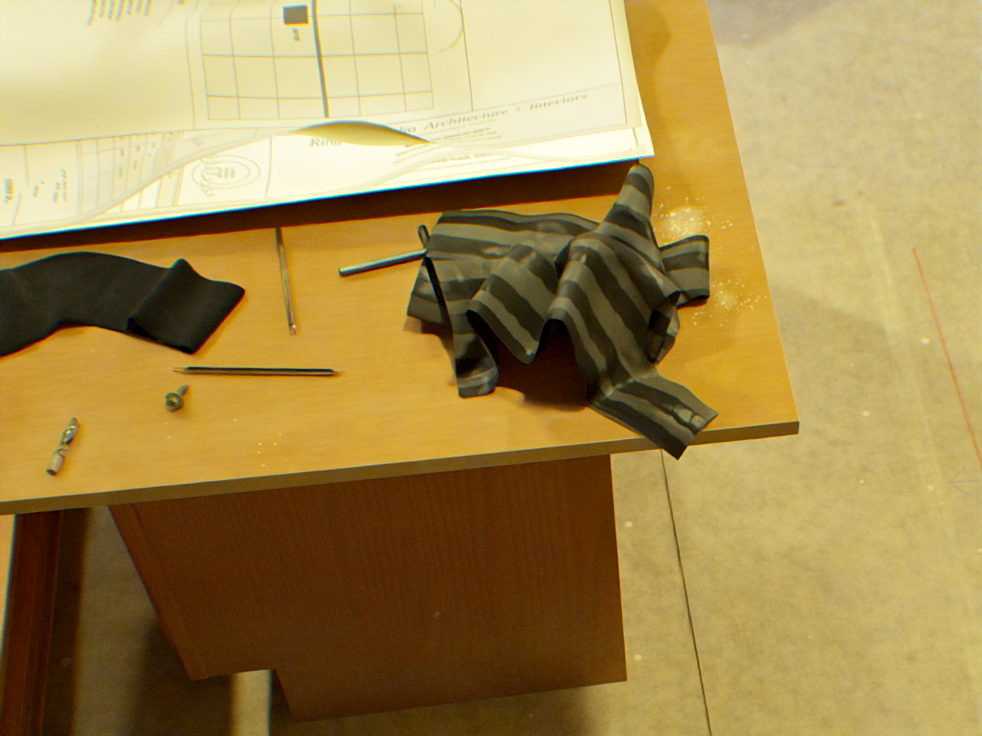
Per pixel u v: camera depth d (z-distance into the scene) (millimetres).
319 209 1449
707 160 1487
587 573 1957
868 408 2412
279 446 1296
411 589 1932
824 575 2240
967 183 2686
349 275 1403
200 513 1780
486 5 1538
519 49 1532
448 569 1913
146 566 1829
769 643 2177
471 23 1533
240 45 1505
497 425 1309
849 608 2209
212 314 1365
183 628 1921
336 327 1369
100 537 2274
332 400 1324
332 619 1954
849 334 2496
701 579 2236
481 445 1297
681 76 1553
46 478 1277
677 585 2230
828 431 2386
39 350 1352
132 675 2148
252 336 1363
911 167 2708
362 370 1342
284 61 1510
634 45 1579
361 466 1286
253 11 1527
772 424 1312
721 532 2282
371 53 1520
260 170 1466
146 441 1298
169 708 2119
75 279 1390
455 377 1338
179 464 1285
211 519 1790
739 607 2210
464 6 1536
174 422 1310
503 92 1513
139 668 2154
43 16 1572
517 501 1839
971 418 2401
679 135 1506
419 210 1449
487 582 1943
